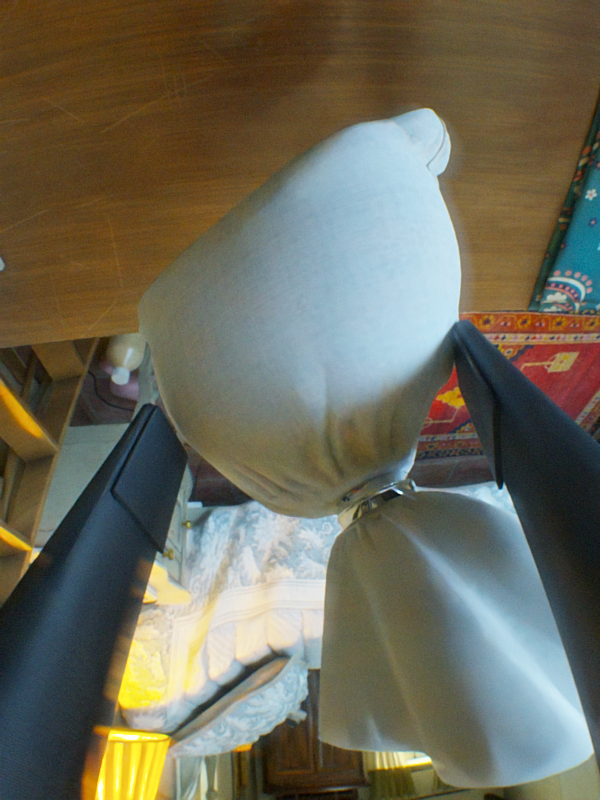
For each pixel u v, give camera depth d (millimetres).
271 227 84
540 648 59
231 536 1534
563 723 51
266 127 163
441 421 1785
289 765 4481
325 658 83
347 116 161
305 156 84
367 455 85
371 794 4595
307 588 1410
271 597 1389
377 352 78
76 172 169
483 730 55
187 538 1514
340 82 150
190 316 94
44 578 61
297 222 81
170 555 1141
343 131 81
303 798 4281
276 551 1478
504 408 63
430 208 80
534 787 3758
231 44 136
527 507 57
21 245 194
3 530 743
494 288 237
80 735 52
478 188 188
